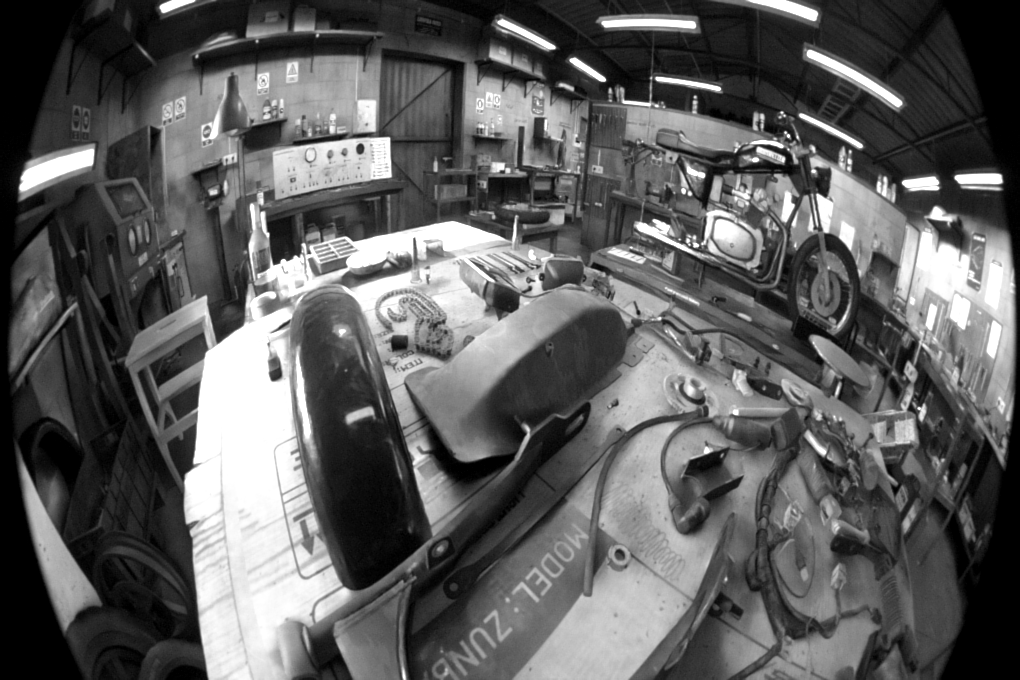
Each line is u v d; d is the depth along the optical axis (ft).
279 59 6.967
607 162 13.416
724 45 12.311
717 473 1.181
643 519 1.037
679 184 11.151
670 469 1.233
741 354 2.068
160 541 1.628
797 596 0.602
